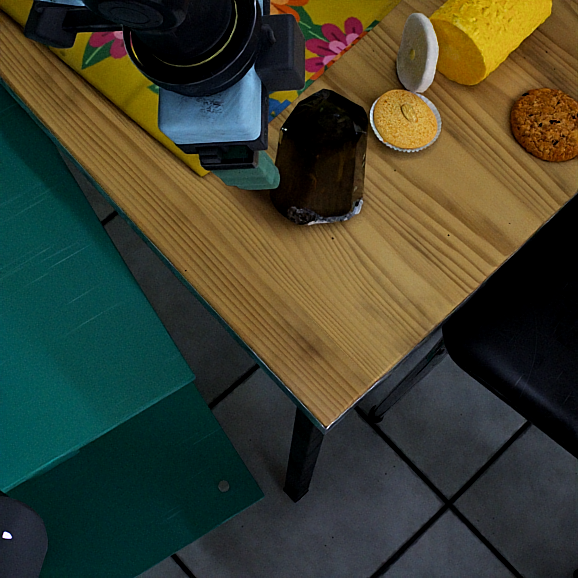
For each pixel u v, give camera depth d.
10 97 1.048
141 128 0.902
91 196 1.712
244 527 1.490
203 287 0.840
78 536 1.461
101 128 0.901
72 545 1.455
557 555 1.484
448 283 0.849
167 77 0.440
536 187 0.891
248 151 0.505
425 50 0.874
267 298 0.837
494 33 0.874
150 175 0.882
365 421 1.565
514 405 1.122
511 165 0.900
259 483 1.519
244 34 0.435
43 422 0.903
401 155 0.899
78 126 0.901
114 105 0.912
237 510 1.487
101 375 0.924
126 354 0.933
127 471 1.505
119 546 1.457
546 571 1.473
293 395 0.805
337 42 0.946
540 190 0.890
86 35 0.919
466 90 0.932
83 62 0.915
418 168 0.894
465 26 0.864
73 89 0.918
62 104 0.911
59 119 0.904
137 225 0.863
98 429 0.902
